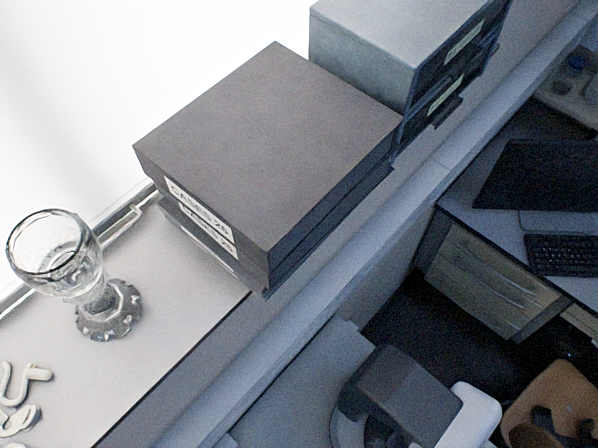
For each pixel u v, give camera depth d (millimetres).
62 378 699
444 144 1238
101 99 647
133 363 709
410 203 1152
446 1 753
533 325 1818
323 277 1059
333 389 1363
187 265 786
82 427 667
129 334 730
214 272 780
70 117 627
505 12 864
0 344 723
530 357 2087
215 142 684
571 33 1441
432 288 2394
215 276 777
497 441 2058
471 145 1237
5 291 722
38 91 571
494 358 2228
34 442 658
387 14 738
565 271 1526
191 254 795
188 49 713
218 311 748
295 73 757
